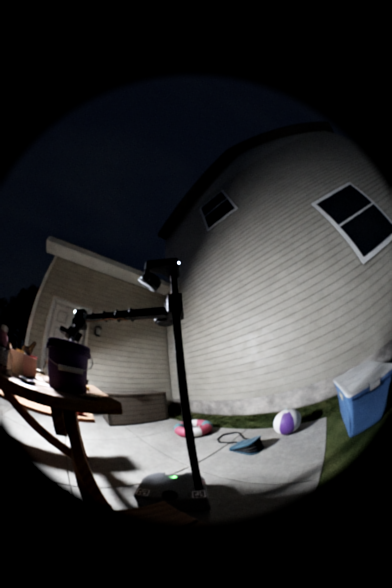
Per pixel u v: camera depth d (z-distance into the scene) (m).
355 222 0.973
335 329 1.204
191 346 3.003
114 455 0.599
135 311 0.740
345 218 1.123
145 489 0.202
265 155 2.702
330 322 1.284
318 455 0.226
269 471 0.326
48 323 1.726
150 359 3.100
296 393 1.323
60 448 0.163
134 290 3.618
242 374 2.027
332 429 0.385
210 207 3.902
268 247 2.278
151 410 1.922
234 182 3.466
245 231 2.754
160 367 3.173
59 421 0.153
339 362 1.025
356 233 0.989
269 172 2.516
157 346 3.397
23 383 0.132
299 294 1.724
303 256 1.757
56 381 0.267
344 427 0.291
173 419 2.006
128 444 0.893
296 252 1.859
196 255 3.763
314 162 1.447
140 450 0.808
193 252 3.903
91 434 0.874
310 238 1.684
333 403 0.759
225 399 2.060
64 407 0.185
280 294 1.949
